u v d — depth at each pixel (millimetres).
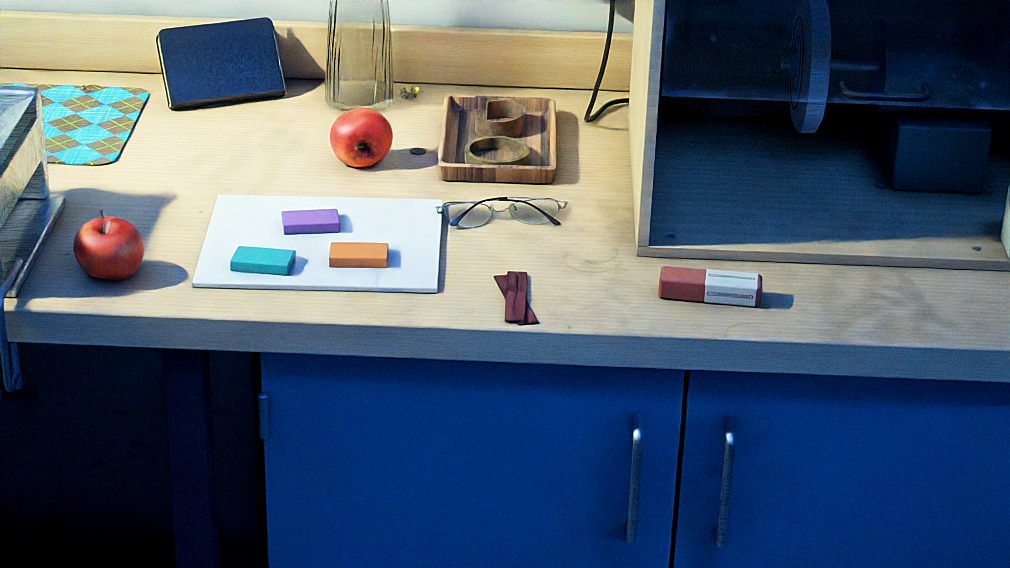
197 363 1921
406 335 1864
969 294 1946
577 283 1942
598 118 2309
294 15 2372
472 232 2035
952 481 1960
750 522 1991
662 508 1986
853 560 2009
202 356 1921
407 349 1871
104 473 2697
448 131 2243
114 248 1885
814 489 1969
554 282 1943
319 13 2370
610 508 1988
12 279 1878
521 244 2014
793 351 1859
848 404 1921
